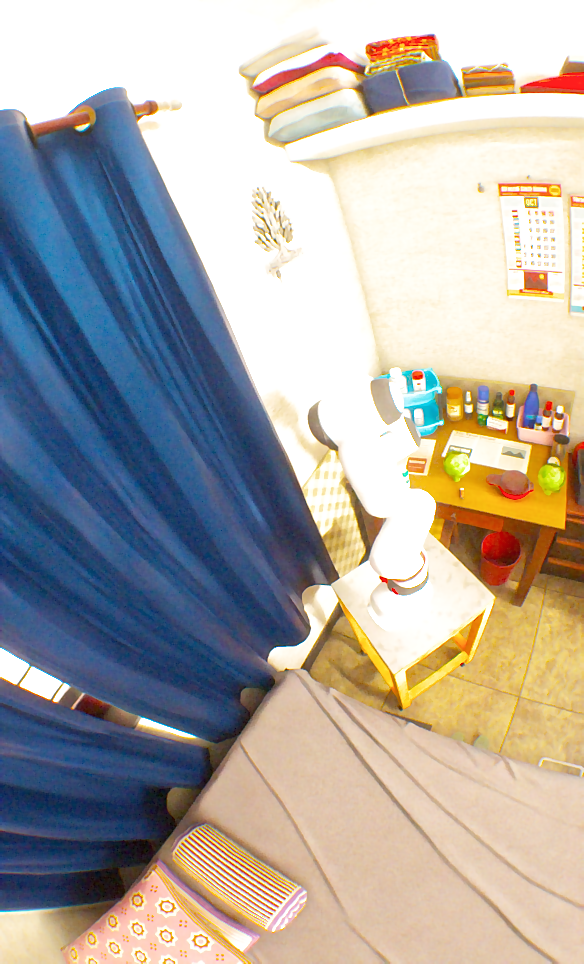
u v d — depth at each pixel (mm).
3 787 442
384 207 1129
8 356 444
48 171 377
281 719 983
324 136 789
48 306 445
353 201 1166
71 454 566
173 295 635
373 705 1505
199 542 851
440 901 462
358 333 1504
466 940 347
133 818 720
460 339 1409
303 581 1429
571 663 1273
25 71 247
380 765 800
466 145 784
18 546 530
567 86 341
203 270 631
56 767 514
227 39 525
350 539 1815
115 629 720
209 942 383
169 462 678
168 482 712
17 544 529
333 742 889
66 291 434
